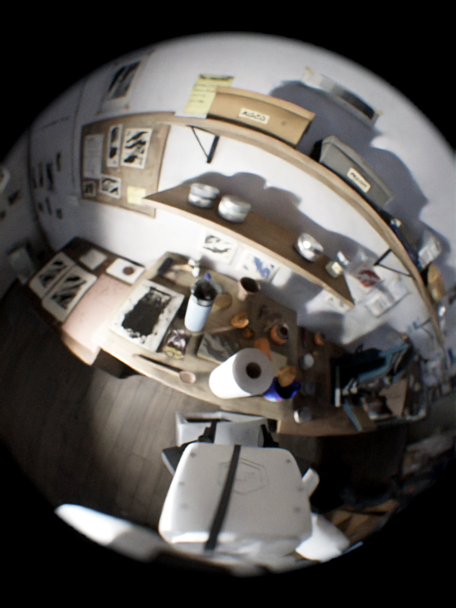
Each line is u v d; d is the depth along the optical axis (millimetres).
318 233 570
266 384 367
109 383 970
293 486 57
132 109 242
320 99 158
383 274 564
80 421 664
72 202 626
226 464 84
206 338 607
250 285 810
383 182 190
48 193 562
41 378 629
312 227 561
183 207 413
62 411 613
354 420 548
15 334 584
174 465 88
